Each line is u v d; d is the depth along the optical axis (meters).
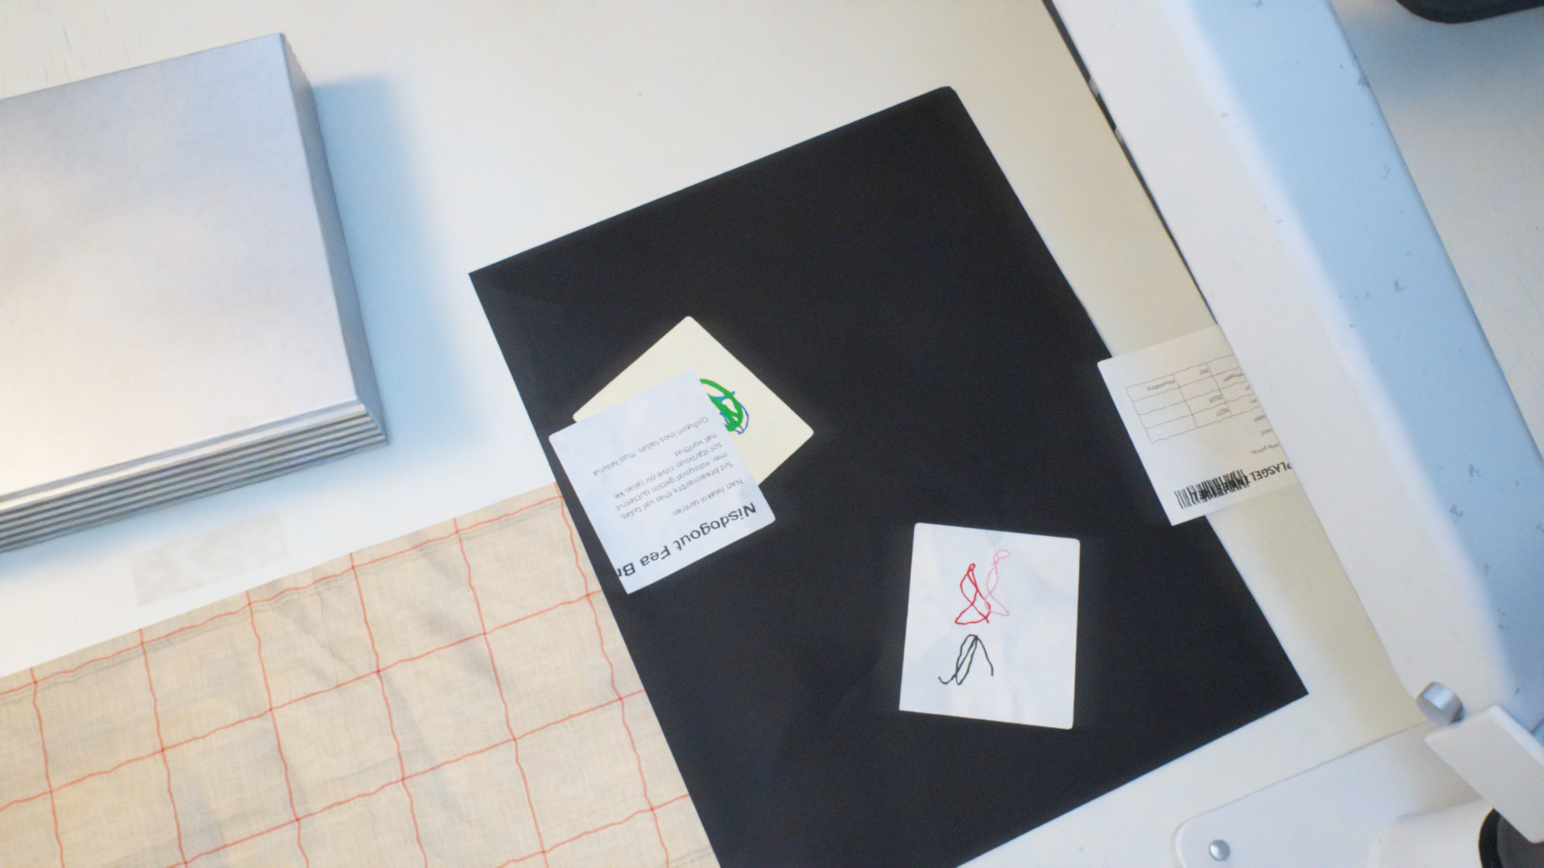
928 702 0.659
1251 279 0.392
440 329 0.726
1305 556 0.688
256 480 0.692
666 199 0.754
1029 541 0.687
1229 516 0.695
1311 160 0.366
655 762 0.649
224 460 0.667
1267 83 0.357
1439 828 0.569
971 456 0.703
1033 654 0.667
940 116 0.774
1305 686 0.665
